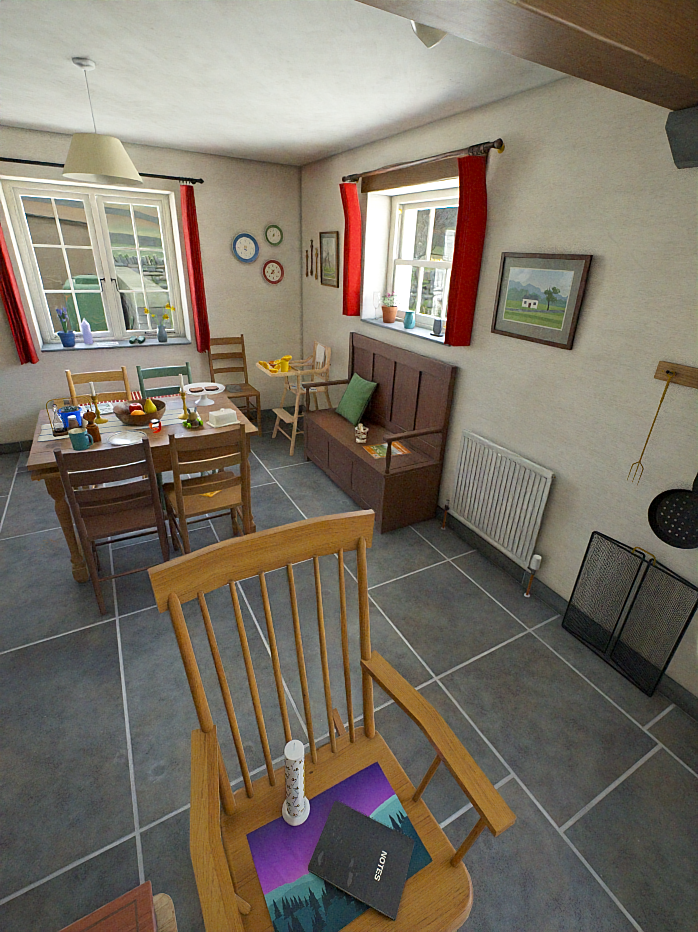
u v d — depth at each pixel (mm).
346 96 2160
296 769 987
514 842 1418
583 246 1891
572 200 1897
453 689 1910
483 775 976
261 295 4322
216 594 2372
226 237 3970
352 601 2366
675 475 1734
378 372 3433
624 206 1722
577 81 1792
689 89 1234
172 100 2338
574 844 1420
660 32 1052
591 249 1863
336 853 1012
